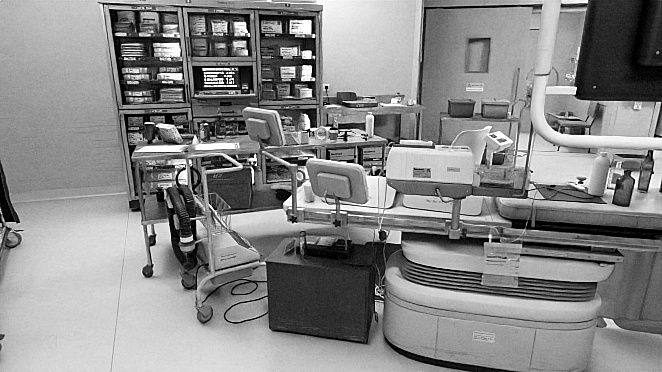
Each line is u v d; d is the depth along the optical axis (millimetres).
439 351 2031
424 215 1886
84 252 3306
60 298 2663
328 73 5115
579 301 1868
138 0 3677
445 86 6195
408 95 5512
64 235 3628
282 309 2275
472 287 1944
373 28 5128
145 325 2393
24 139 4354
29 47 4151
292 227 3813
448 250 1911
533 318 1876
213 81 4188
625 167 6015
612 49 1012
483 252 1892
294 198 1904
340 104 5061
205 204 2256
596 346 2223
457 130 6333
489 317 1921
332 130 3133
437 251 1909
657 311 2321
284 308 2270
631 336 2304
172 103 4006
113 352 2170
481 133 3476
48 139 4419
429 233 1964
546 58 1042
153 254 3274
